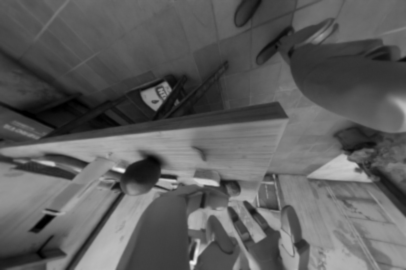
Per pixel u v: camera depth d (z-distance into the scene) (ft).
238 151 0.400
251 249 0.524
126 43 2.049
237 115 0.303
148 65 2.330
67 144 0.700
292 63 0.901
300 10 1.410
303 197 5.509
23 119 2.422
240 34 1.692
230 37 1.740
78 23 1.909
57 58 2.537
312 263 4.257
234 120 0.289
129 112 3.832
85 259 3.764
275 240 0.556
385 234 4.239
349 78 0.442
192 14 1.596
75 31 2.019
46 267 2.827
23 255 2.719
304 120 2.887
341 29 1.488
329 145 3.579
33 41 2.297
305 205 5.311
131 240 0.174
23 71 2.894
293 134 3.414
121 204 4.952
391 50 0.442
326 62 0.582
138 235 0.170
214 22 1.628
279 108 0.269
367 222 4.577
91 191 4.019
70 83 3.130
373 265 3.788
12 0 1.792
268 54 1.755
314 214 5.034
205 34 1.759
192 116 0.384
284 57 1.194
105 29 1.919
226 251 0.252
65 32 2.059
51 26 2.014
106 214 4.290
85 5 1.700
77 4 1.706
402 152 2.390
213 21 1.621
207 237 0.334
